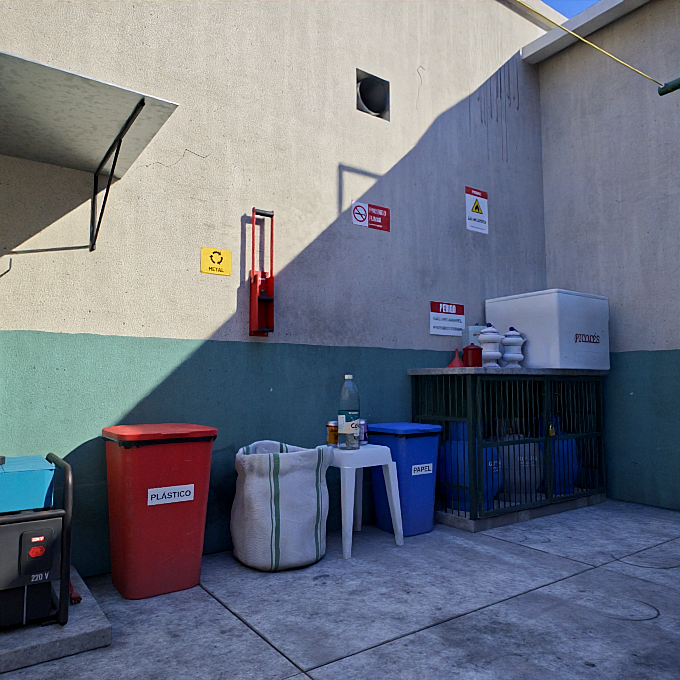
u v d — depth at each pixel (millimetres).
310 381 2770
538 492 3427
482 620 1720
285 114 2795
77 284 2172
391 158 3200
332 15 3018
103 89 1603
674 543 2538
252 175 2660
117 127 1839
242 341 2568
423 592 1952
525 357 3286
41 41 2157
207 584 2035
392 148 3210
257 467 2190
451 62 3566
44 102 1675
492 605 1837
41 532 1519
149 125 1826
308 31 2915
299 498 2206
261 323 2624
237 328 2558
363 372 2970
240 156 2629
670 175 3330
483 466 2899
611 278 3605
